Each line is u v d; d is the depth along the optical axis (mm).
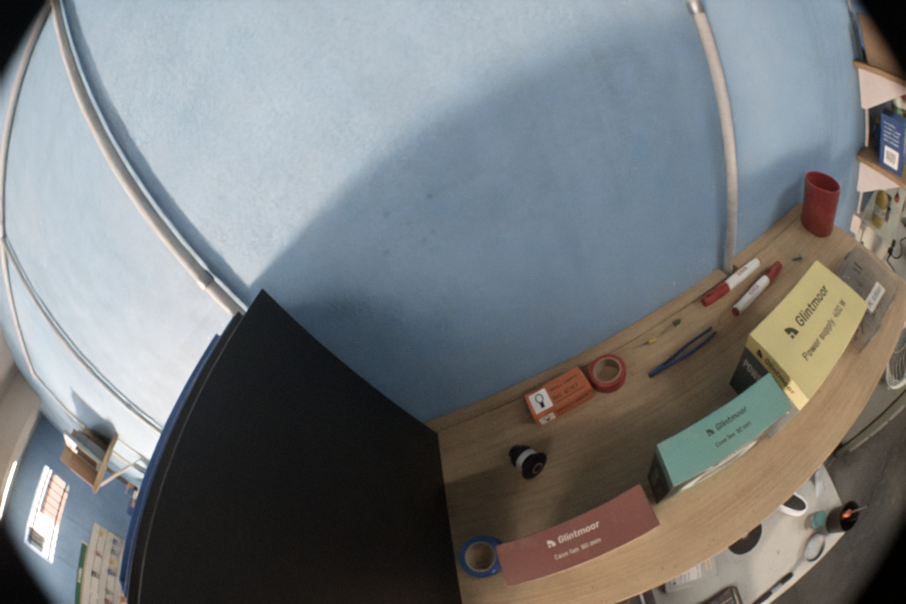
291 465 170
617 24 150
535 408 334
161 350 300
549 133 215
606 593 153
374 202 237
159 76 116
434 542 248
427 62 173
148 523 69
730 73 158
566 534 141
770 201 262
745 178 241
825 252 186
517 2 144
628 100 195
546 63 178
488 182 238
